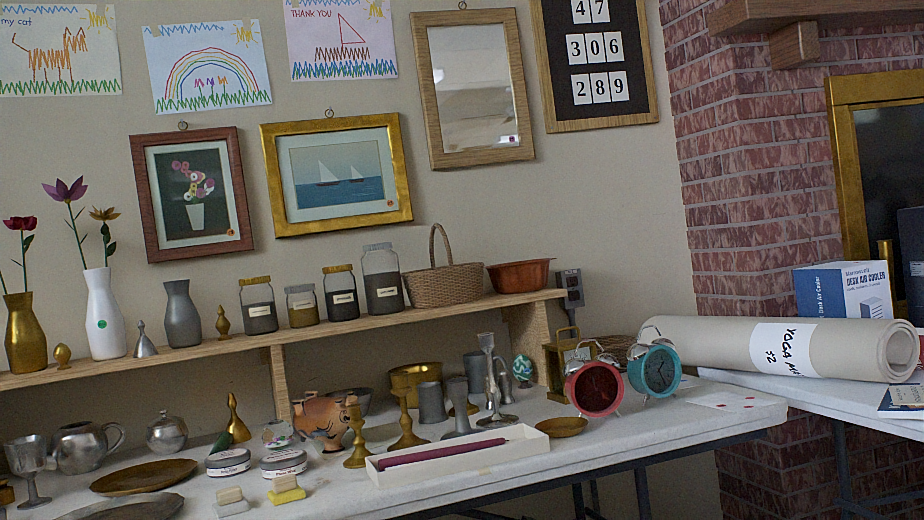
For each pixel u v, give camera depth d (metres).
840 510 2.114
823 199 2.101
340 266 1.831
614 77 2.228
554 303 2.191
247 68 1.945
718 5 2.035
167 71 1.892
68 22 1.828
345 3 2.020
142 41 1.877
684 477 2.313
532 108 2.173
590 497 2.223
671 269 2.302
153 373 1.882
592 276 2.226
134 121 1.871
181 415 1.901
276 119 1.969
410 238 2.070
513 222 2.156
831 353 1.527
